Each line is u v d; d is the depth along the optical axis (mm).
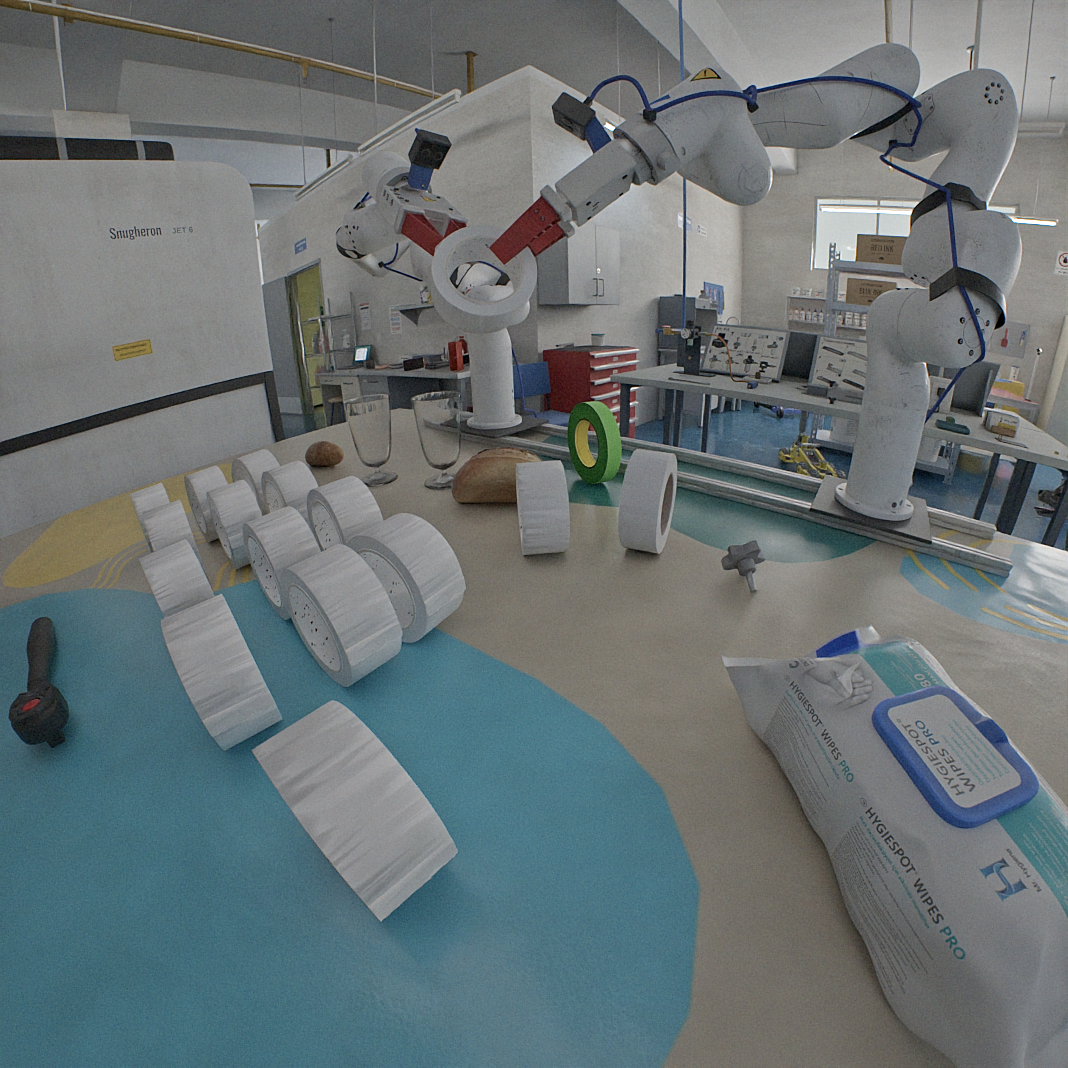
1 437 883
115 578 505
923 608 408
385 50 3098
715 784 265
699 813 247
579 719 325
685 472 800
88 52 1644
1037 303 3840
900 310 446
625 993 157
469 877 216
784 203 5475
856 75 329
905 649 257
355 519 470
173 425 1320
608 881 212
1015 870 120
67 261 895
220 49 2532
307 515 556
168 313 1186
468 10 2654
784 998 144
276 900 191
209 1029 127
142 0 1782
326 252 4680
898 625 388
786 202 5450
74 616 420
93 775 241
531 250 468
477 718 328
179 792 244
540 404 3509
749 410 5630
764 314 6405
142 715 301
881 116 360
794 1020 135
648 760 288
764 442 4242
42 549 592
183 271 1177
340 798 163
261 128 3372
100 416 1107
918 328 421
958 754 172
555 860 226
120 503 786
